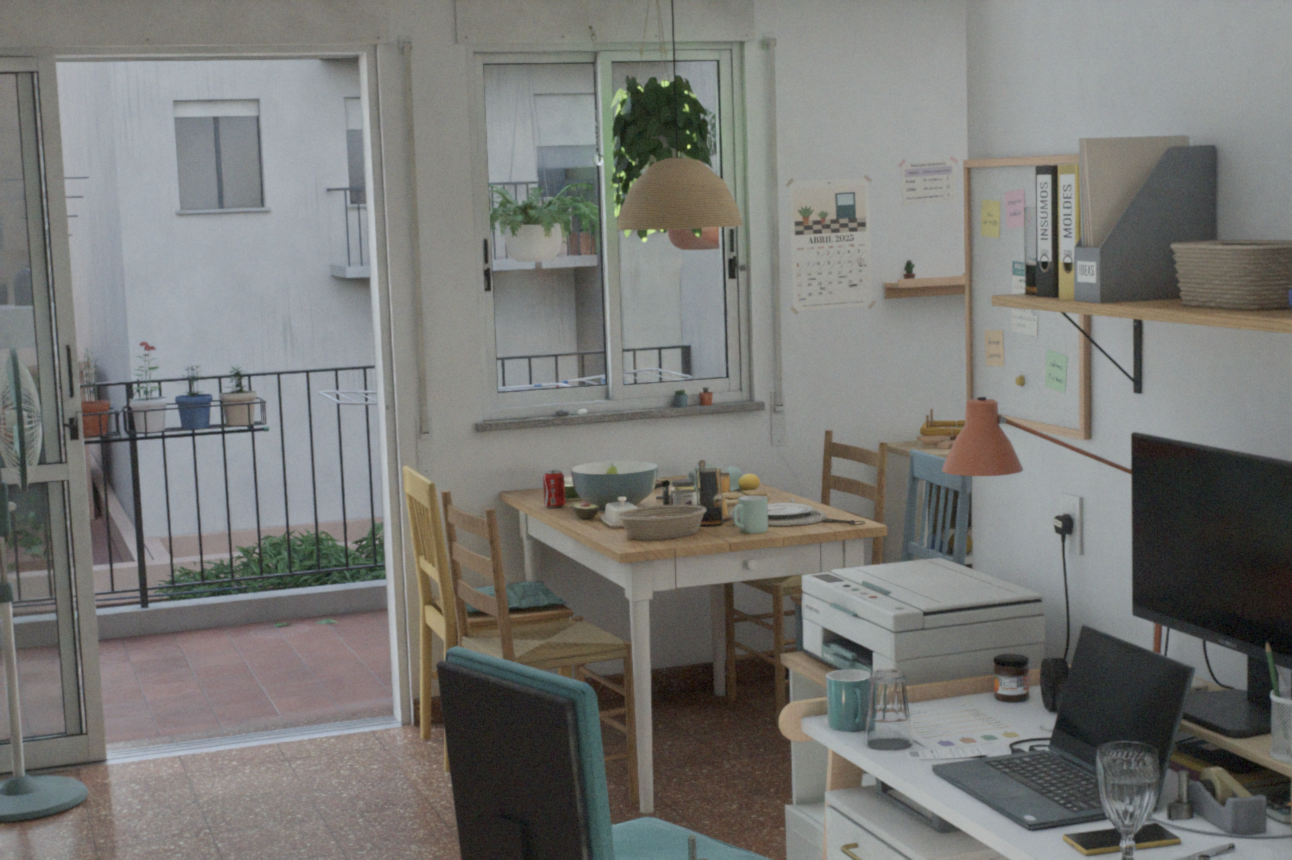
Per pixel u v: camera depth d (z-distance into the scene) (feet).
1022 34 12.616
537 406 20.715
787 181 21.319
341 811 17.768
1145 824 9.424
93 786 18.793
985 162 13.081
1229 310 9.811
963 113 21.969
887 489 21.930
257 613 25.781
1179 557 10.481
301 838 17.059
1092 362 12.131
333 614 26.129
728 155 21.173
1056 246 11.196
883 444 20.122
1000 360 13.140
